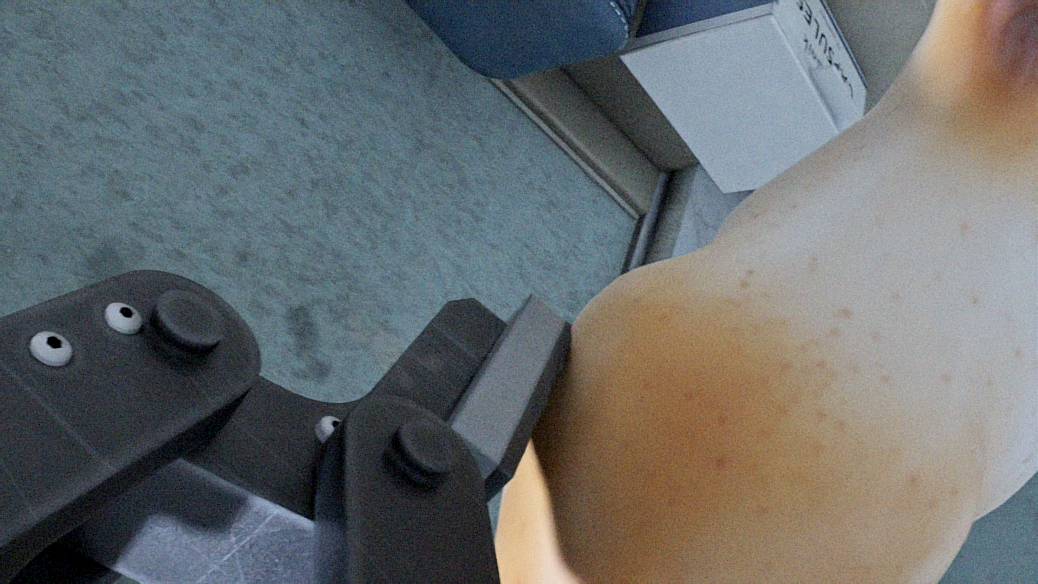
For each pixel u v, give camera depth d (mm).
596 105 685
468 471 66
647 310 91
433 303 573
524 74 502
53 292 406
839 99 489
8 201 393
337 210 528
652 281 94
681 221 722
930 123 91
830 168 100
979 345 81
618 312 93
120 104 438
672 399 84
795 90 488
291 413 66
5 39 396
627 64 518
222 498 58
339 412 70
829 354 81
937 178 88
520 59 487
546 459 94
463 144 604
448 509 61
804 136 520
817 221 92
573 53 469
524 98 636
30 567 57
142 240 441
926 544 76
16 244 395
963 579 909
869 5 509
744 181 580
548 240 654
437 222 582
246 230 484
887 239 87
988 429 81
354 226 536
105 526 59
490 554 60
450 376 85
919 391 79
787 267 88
